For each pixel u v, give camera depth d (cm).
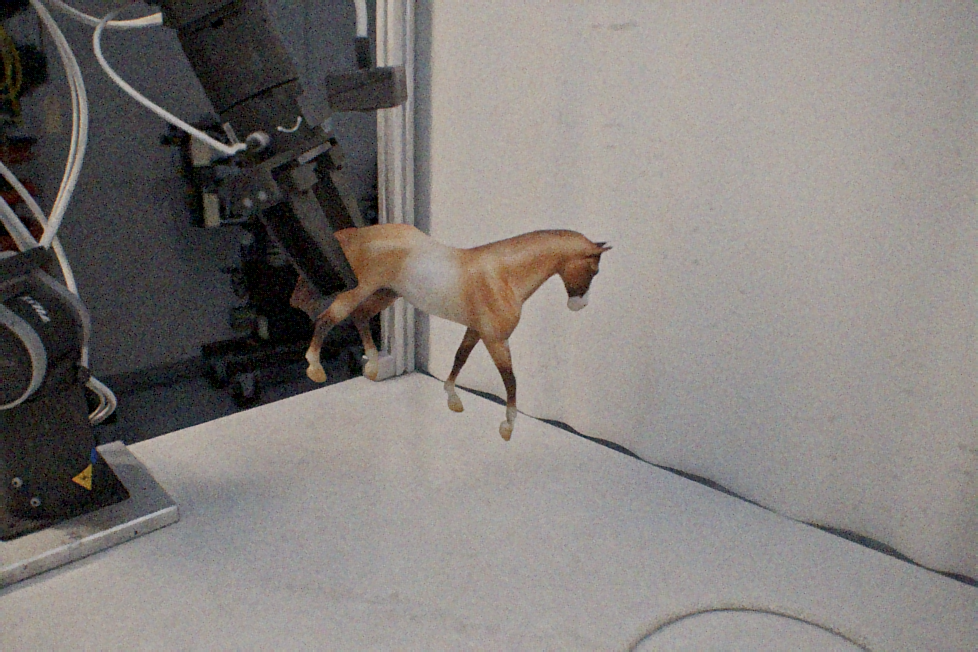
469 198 61.4
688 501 46.4
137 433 217.1
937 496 37.0
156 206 243.9
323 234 36.3
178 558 37.6
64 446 37.7
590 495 47.0
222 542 39.6
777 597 35.7
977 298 33.8
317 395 64.5
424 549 39.9
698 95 43.2
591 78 49.7
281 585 35.8
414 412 61.0
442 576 37.3
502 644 32.1
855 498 41.5
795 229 40.7
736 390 46.5
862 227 37.2
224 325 279.3
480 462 51.5
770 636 32.5
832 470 41.8
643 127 47.5
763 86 40.6
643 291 50.6
